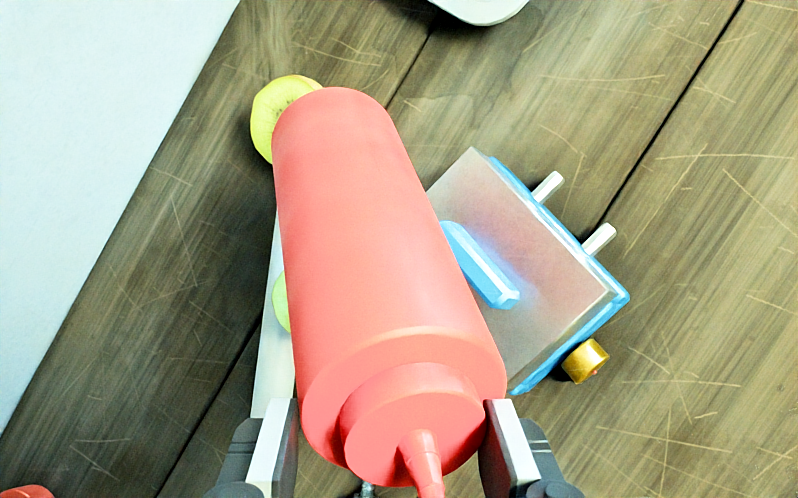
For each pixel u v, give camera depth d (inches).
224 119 18.77
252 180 18.14
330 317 6.77
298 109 10.76
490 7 14.65
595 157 14.56
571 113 14.88
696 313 13.41
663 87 14.16
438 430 6.57
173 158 19.35
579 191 14.61
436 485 6.07
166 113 19.42
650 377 13.61
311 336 6.84
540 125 15.13
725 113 13.62
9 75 15.43
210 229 18.51
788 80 13.23
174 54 18.56
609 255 14.21
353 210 8.03
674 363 13.46
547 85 15.18
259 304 17.58
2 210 17.09
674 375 13.43
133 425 18.79
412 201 8.55
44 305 19.72
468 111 15.87
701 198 13.62
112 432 19.07
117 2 16.49
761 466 12.65
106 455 19.06
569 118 14.89
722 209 13.44
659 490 13.30
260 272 17.69
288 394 16.34
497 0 14.60
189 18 18.31
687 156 13.82
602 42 14.79
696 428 13.16
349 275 7.09
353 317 6.58
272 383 16.10
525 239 12.60
